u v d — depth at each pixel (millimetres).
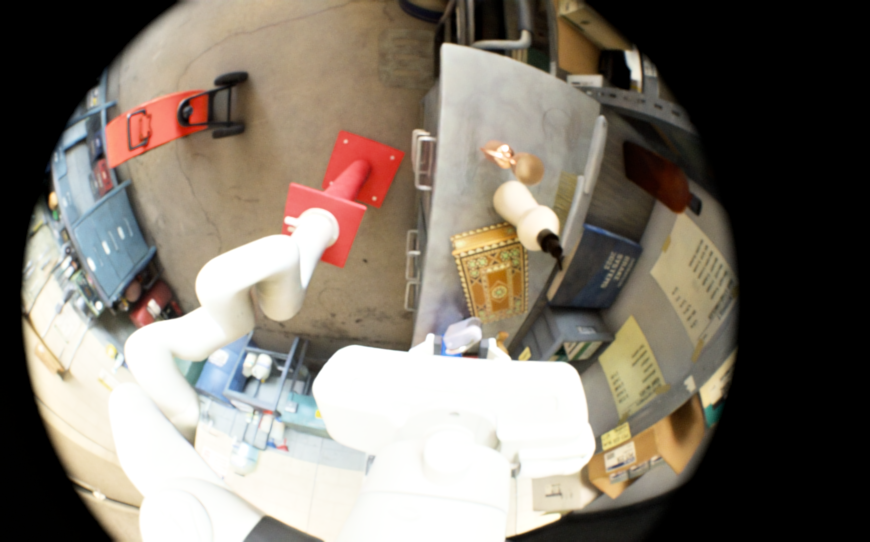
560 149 250
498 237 361
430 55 633
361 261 1612
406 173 1148
